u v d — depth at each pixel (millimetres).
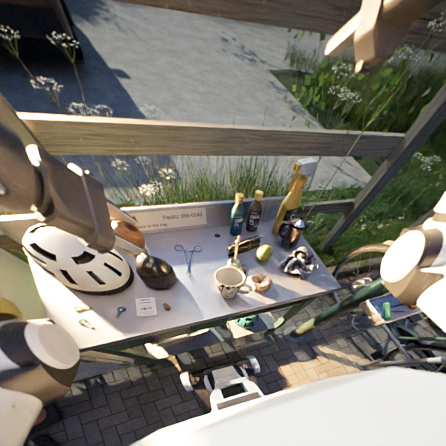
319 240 1614
